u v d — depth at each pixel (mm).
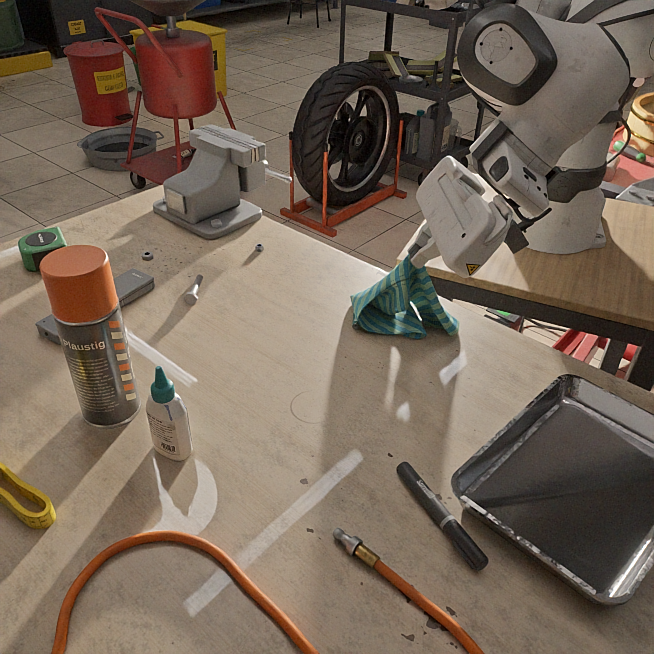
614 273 974
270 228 1073
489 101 773
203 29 4231
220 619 522
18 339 814
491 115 4276
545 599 542
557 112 663
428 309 872
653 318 879
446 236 729
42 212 2988
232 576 553
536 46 649
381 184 3260
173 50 2658
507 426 665
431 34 6224
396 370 780
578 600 542
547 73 657
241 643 506
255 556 569
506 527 564
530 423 701
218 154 1047
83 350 622
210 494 623
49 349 799
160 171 3039
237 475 643
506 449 671
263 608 526
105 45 3793
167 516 601
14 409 712
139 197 1158
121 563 561
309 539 584
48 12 4976
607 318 899
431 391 751
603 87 649
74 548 572
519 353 813
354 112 2881
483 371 782
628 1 778
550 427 705
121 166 3113
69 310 594
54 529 588
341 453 669
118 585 544
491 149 697
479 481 639
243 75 4930
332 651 503
